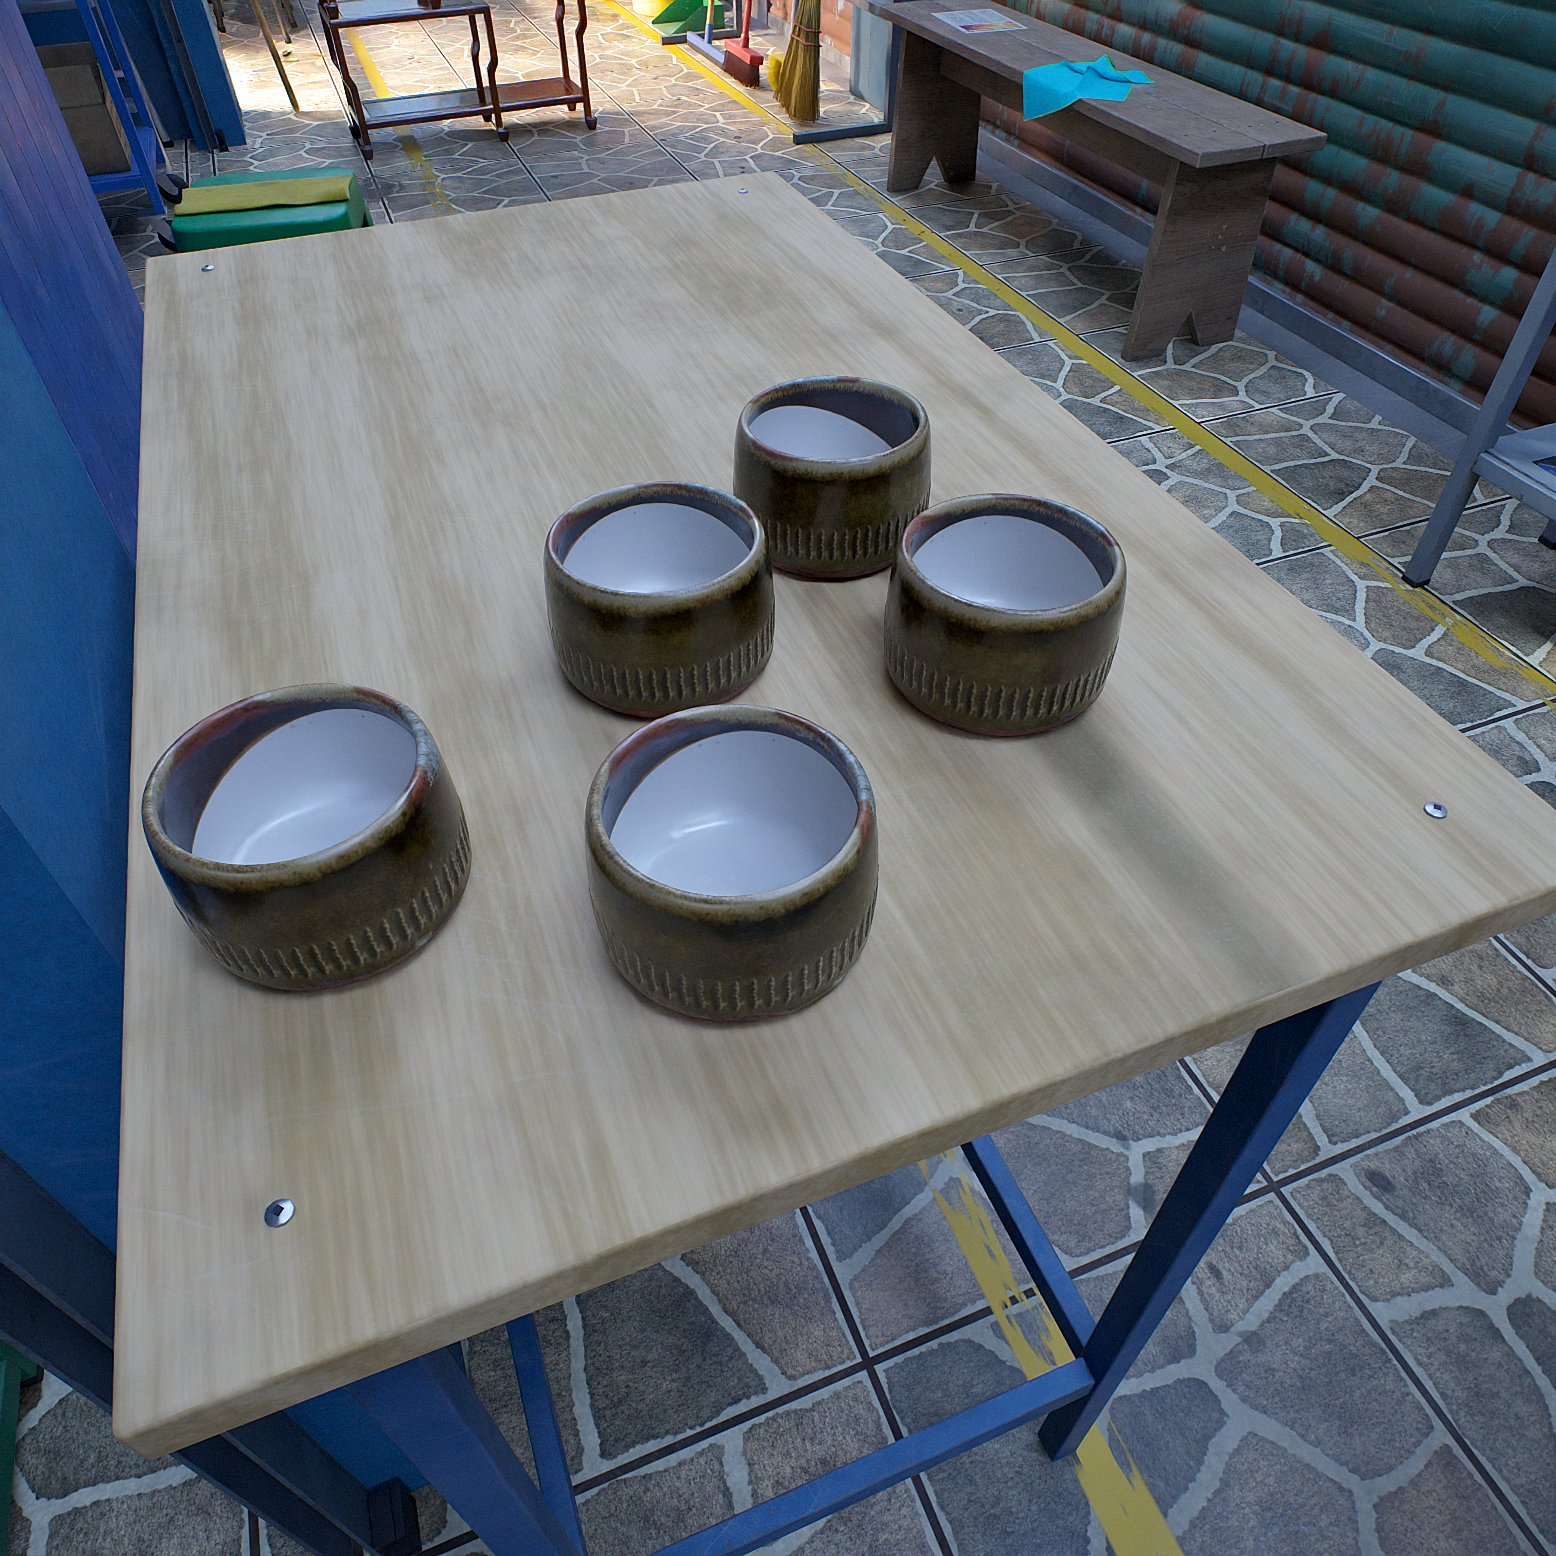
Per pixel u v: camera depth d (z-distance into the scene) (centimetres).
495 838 39.3
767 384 63.8
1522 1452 95.3
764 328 69.1
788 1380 100.1
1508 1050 122.8
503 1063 33.0
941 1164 114.3
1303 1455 95.4
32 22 336.0
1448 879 37.5
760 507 48.4
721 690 42.9
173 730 43.5
